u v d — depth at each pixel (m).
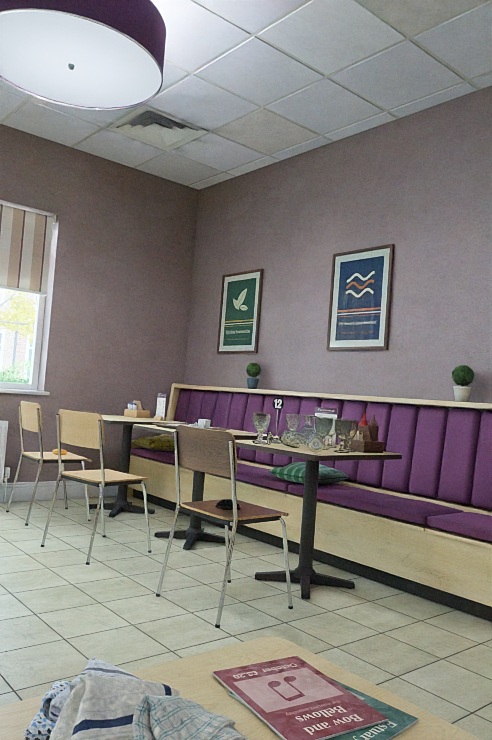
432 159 4.035
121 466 4.872
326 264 4.687
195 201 6.080
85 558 3.496
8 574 3.111
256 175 5.430
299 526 3.871
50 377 5.152
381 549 3.383
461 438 3.551
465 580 2.993
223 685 1.196
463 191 3.839
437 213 3.970
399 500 3.495
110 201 5.486
